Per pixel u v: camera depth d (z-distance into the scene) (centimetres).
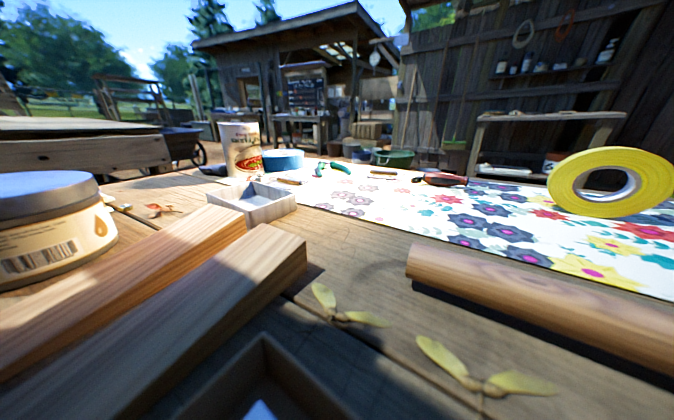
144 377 12.4
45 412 11.9
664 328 12.9
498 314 17.3
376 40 357.4
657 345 12.8
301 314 17.1
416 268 17.8
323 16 569.0
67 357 14.0
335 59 872.7
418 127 362.4
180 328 14.4
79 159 94.5
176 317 15.1
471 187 42.9
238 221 25.3
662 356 12.7
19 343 15.3
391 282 20.1
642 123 268.9
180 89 4797.3
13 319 16.9
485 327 16.3
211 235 22.8
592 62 260.4
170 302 16.1
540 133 294.4
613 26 259.7
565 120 281.2
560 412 12.4
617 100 271.4
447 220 30.6
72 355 14.0
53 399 12.3
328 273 21.2
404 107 364.2
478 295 16.0
